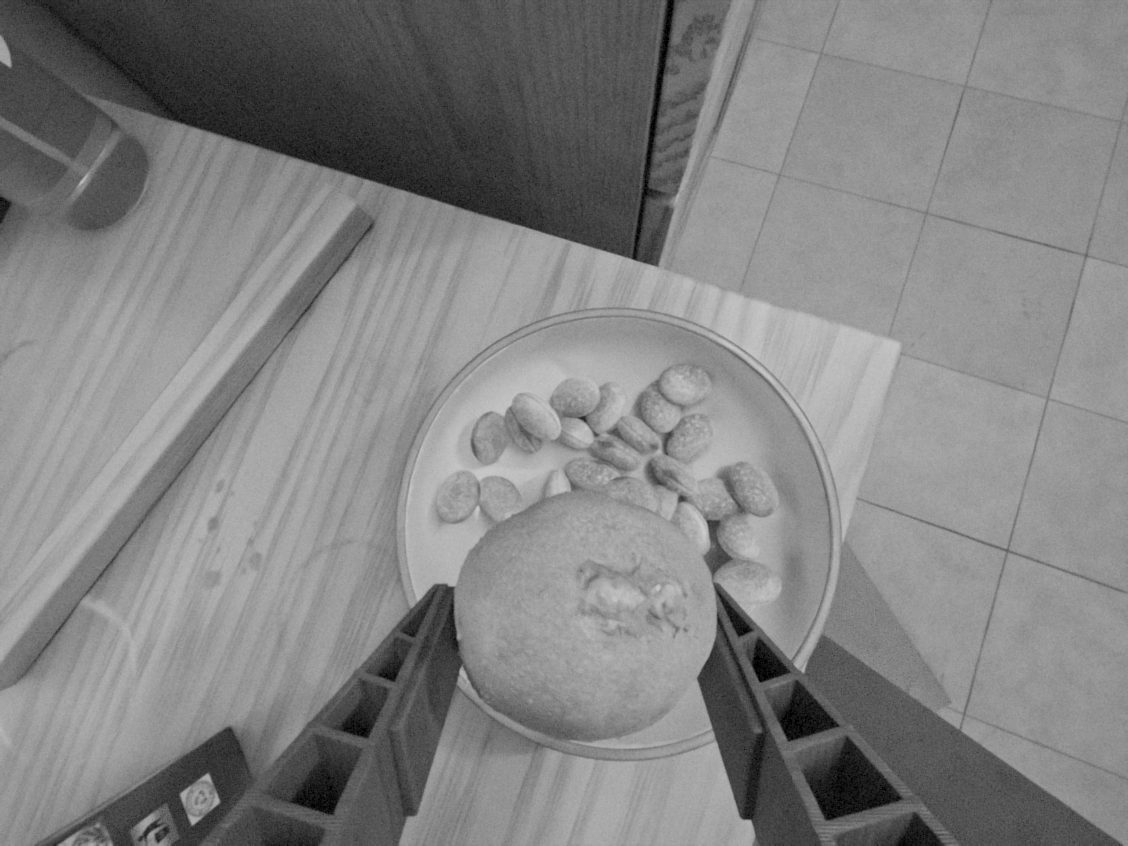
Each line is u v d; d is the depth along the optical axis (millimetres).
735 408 195
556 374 209
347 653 212
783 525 187
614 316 179
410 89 232
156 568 226
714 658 80
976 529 831
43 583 211
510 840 196
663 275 223
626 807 193
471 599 70
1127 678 779
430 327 230
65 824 214
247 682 215
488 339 227
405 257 237
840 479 203
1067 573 808
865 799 58
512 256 231
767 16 1006
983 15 961
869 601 818
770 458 190
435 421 183
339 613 215
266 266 222
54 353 248
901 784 54
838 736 60
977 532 830
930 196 920
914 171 929
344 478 224
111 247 254
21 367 249
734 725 70
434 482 196
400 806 68
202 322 242
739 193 957
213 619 220
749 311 217
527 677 62
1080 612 798
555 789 197
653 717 66
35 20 283
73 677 223
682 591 63
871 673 586
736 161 967
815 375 210
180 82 308
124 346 245
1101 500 819
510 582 66
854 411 206
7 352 251
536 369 206
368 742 61
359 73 235
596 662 60
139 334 245
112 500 213
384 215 241
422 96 234
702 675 88
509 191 292
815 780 61
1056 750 774
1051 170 905
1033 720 783
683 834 190
